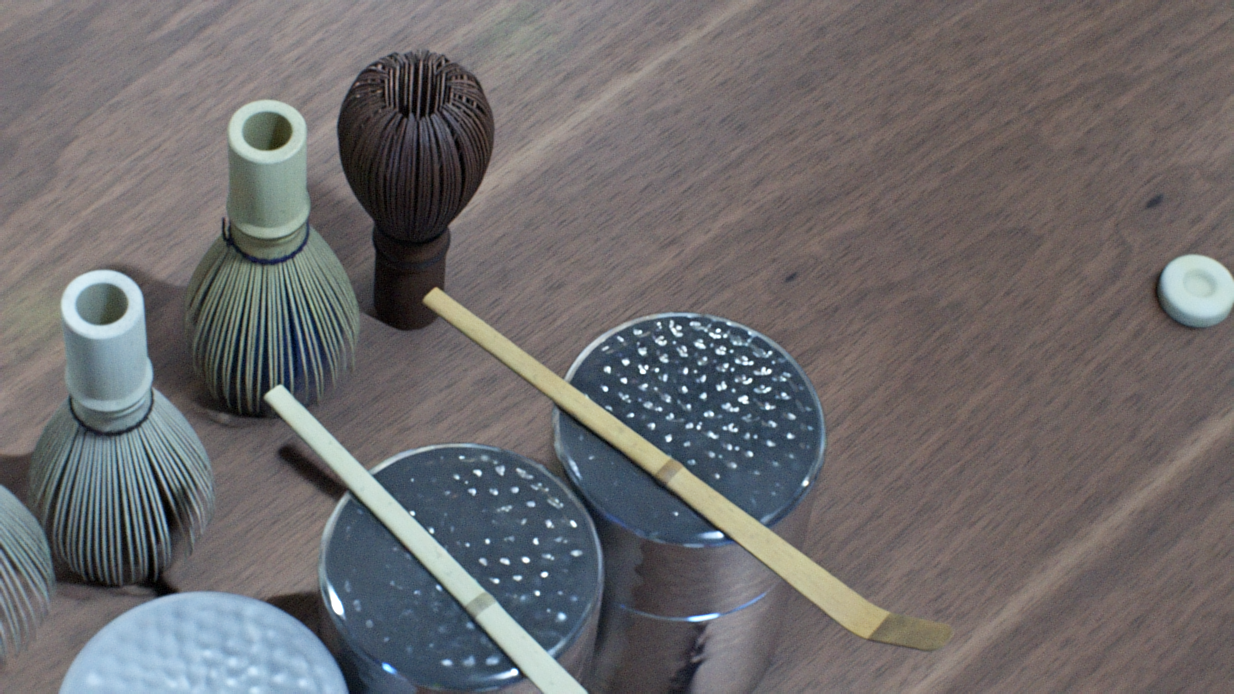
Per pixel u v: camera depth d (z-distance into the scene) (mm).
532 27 1089
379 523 842
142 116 1054
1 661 935
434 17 1088
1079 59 1102
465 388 1004
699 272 1037
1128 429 1016
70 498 918
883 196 1061
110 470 903
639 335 884
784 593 909
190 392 994
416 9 1090
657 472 855
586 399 867
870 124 1078
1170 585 985
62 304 860
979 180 1068
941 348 1028
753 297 1033
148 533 926
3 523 891
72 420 900
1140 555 990
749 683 941
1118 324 1040
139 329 865
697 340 884
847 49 1096
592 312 1024
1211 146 1086
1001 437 1011
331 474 982
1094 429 1015
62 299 861
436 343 1012
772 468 862
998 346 1030
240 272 939
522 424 998
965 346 1029
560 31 1090
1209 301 1037
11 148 1042
